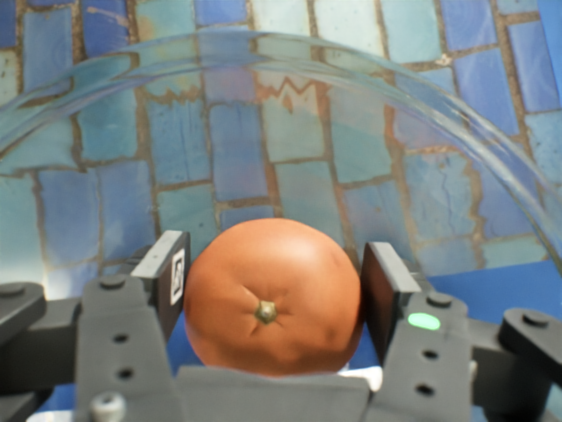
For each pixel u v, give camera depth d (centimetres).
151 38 16.9
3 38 16.8
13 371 8.7
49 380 9.0
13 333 8.2
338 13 17.1
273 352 11.4
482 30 17.1
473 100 16.8
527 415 9.0
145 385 5.7
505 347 9.0
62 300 9.7
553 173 16.4
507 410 9.1
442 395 5.9
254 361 11.5
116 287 9.3
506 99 16.8
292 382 7.1
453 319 9.0
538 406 8.9
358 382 7.2
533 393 8.8
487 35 17.1
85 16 17.0
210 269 12.0
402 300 10.4
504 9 17.3
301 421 6.1
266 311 11.4
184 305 12.8
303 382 7.1
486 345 9.0
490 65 17.0
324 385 7.0
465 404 5.7
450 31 17.1
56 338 8.8
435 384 6.1
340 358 11.9
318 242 12.4
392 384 6.1
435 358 6.9
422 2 17.3
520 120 16.7
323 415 6.2
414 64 16.9
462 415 5.5
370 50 17.0
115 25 16.9
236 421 6.0
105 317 7.3
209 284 11.8
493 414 9.4
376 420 5.0
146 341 6.7
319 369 11.7
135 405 5.0
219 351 11.7
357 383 7.1
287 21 17.1
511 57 17.0
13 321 8.2
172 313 11.9
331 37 17.0
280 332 11.5
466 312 9.3
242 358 11.6
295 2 17.2
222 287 11.7
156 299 10.4
